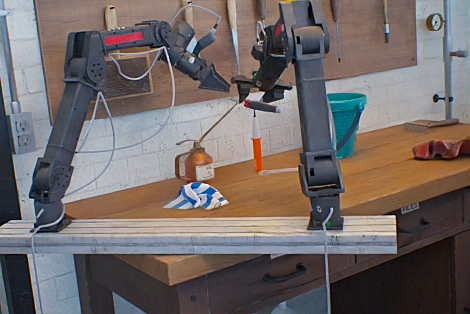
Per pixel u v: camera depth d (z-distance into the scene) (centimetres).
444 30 264.3
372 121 256.0
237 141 220.9
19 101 176.7
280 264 158.0
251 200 174.8
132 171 200.2
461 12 278.2
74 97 151.9
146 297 158.9
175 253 139.6
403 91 263.8
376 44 249.2
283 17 135.4
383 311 225.9
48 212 148.1
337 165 134.1
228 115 217.6
